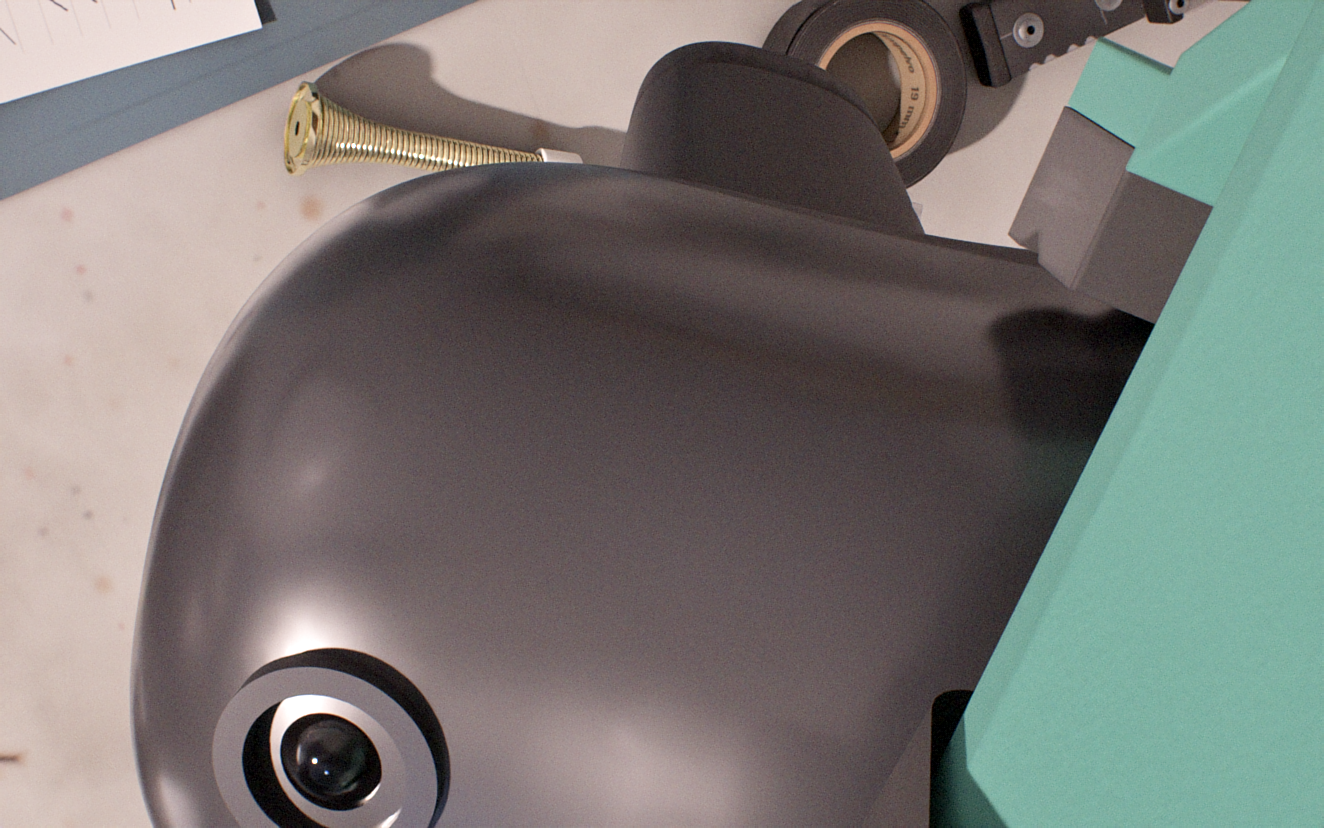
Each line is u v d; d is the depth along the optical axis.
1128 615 0.087
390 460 0.131
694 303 0.138
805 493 0.129
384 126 0.556
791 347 0.135
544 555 0.130
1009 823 0.091
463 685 0.131
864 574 0.127
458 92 0.574
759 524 0.128
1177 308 0.094
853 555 0.127
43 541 0.558
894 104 0.621
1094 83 0.136
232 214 0.559
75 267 0.547
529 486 0.130
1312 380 0.080
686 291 0.138
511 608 0.130
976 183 0.636
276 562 0.133
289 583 0.132
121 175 0.546
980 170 0.636
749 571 0.128
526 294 0.137
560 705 0.130
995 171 0.638
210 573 0.136
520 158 0.571
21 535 0.556
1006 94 0.634
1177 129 0.120
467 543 0.130
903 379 0.133
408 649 0.131
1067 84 0.641
